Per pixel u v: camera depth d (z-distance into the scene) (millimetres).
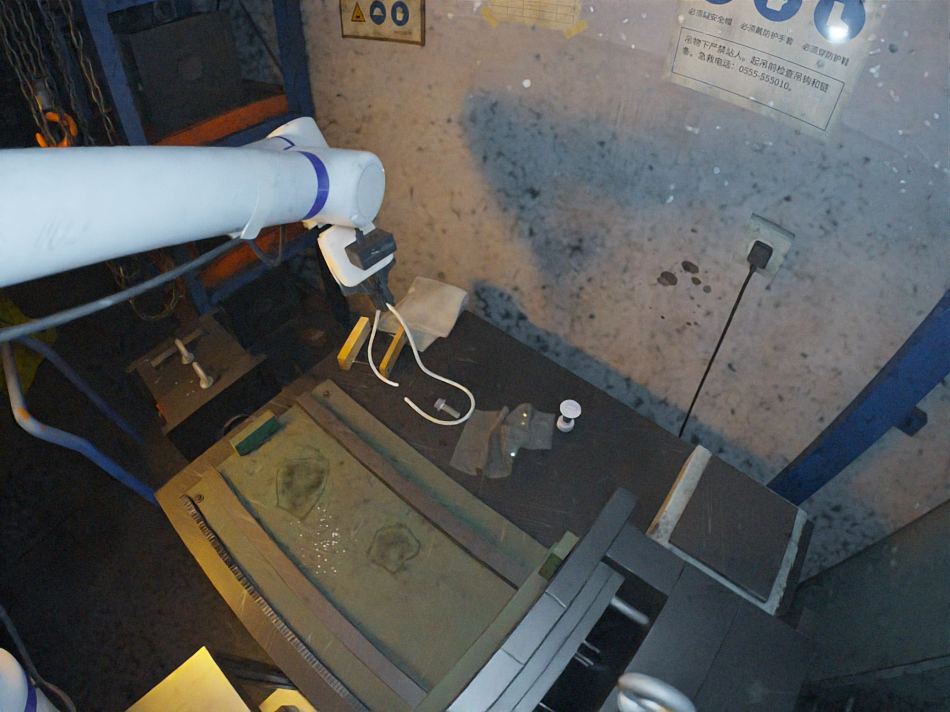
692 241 797
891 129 449
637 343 1039
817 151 545
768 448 929
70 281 2269
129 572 1215
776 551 614
